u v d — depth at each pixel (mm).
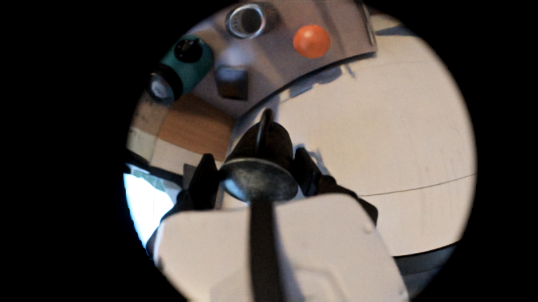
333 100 199
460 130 55
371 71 167
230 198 307
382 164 126
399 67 130
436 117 85
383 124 137
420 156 97
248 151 80
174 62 69
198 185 53
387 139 129
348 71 200
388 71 144
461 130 53
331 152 172
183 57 77
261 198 88
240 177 80
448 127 71
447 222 52
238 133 411
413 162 102
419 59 97
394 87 134
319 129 197
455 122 61
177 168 225
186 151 256
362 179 137
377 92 151
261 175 82
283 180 91
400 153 115
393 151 121
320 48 132
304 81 275
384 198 114
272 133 109
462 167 51
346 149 160
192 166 250
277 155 89
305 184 93
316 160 183
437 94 81
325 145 182
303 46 130
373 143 140
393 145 123
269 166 78
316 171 82
